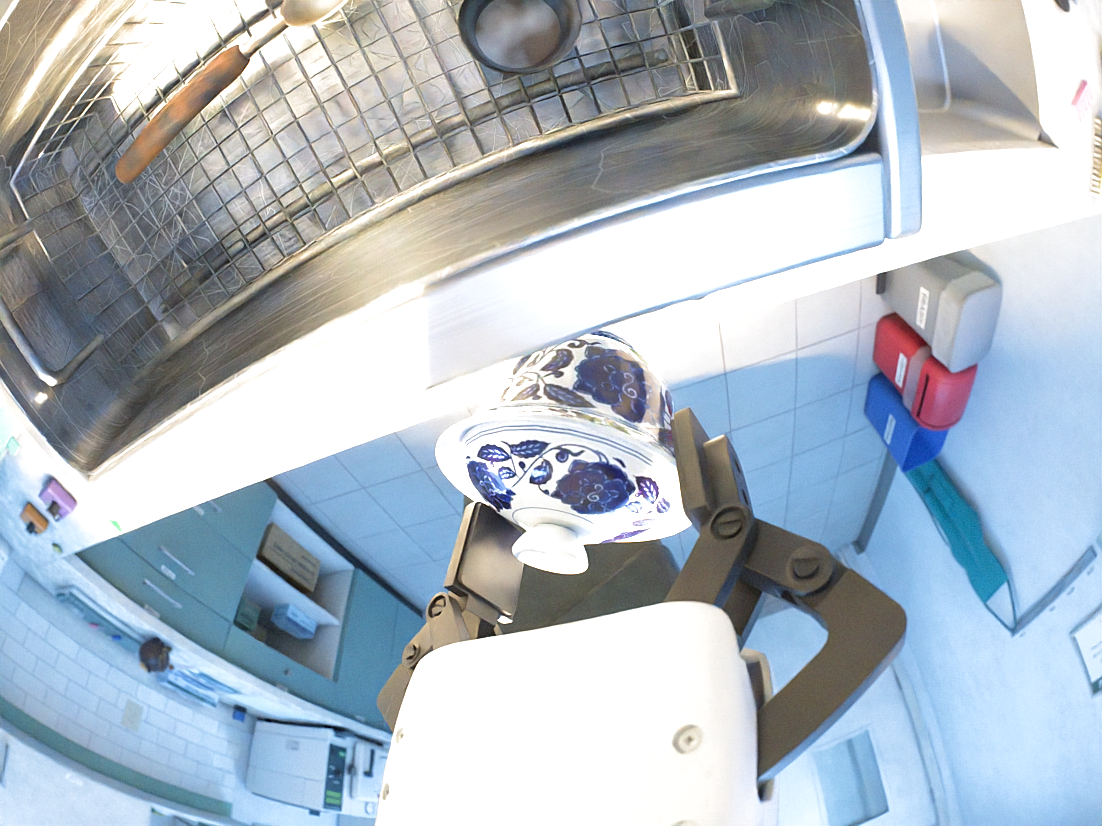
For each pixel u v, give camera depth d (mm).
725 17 80
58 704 691
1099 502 482
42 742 531
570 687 82
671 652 76
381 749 1587
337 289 115
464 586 147
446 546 2102
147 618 880
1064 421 639
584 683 81
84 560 762
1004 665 888
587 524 144
